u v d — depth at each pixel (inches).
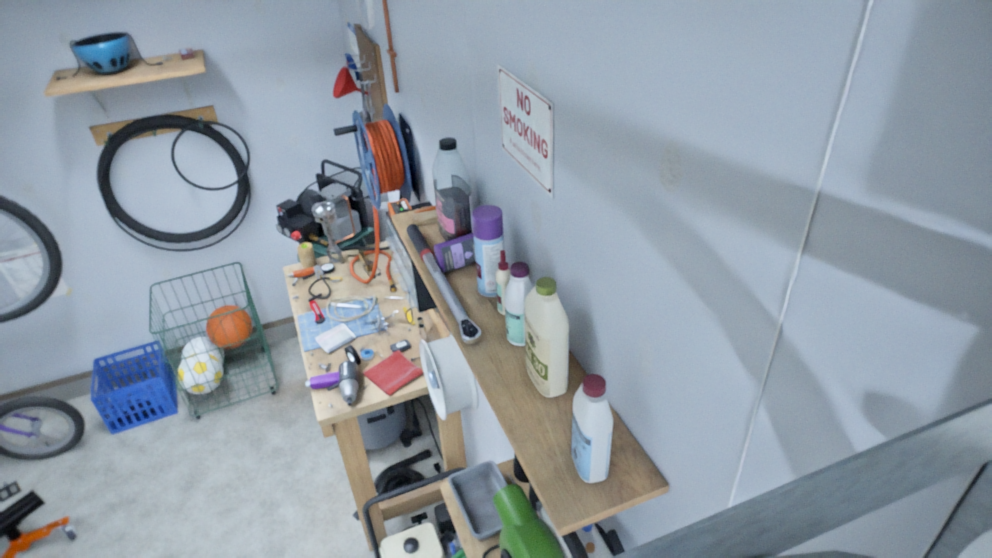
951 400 20.35
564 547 47.58
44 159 114.54
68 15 104.71
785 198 24.87
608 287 41.67
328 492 118.13
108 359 139.91
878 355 22.61
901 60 19.06
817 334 25.12
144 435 131.54
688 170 30.30
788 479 29.16
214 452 127.02
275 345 152.12
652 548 10.57
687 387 35.50
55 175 116.56
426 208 69.26
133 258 129.98
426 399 135.69
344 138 132.94
